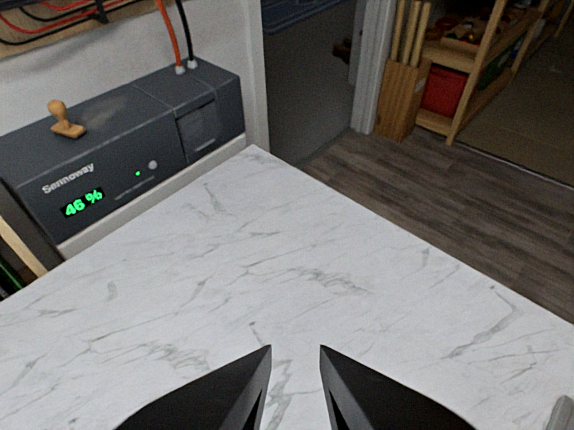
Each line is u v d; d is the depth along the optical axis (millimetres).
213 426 73
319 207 779
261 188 821
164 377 549
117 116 836
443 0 2161
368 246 707
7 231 649
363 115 2172
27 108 832
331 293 640
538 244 1658
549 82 2616
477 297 631
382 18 1777
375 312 614
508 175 1970
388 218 1776
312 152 2128
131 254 703
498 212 1792
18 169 715
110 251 708
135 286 655
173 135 891
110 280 664
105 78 927
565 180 1937
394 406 82
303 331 594
